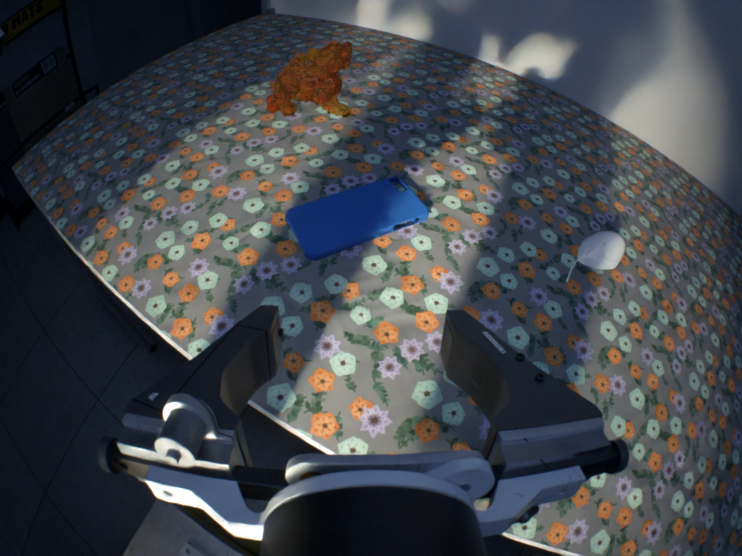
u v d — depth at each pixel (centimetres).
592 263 38.2
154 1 163.5
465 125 51.9
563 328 33.5
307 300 32.1
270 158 42.5
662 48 46.2
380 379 28.9
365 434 26.2
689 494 23.5
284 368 28.3
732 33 31.4
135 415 9.5
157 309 29.5
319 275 33.7
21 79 91.6
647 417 28.6
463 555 5.8
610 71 57.4
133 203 36.3
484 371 14.4
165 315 29.3
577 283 37.0
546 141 53.4
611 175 51.4
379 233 36.6
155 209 36.1
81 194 36.4
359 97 53.2
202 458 8.8
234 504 8.1
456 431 27.0
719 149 52.1
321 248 34.4
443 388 29.0
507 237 39.4
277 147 43.8
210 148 42.9
